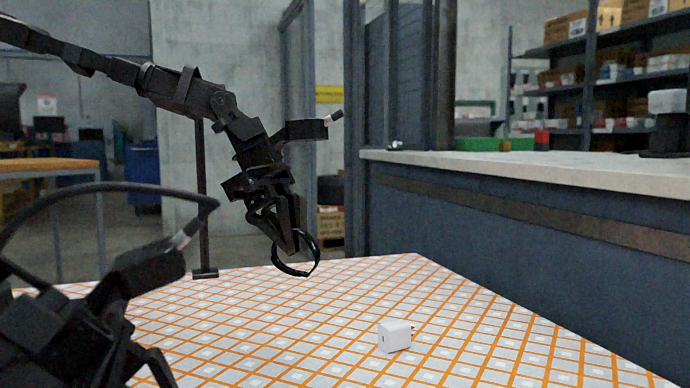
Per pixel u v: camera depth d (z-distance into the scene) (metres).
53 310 0.348
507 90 4.256
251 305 0.963
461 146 2.072
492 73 6.060
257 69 5.271
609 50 3.565
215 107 0.619
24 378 0.592
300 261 4.280
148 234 5.529
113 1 13.528
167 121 5.081
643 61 3.261
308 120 0.596
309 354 0.746
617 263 1.044
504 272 1.428
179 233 0.382
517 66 6.125
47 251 4.767
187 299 1.003
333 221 4.638
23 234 5.610
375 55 2.767
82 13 13.359
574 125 3.865
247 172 0.574
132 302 0.990
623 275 1.031
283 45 5.230
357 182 2.987
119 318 0.410
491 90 6.084
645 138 3.529
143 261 0.355
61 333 0.361
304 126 0.598
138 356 0.414
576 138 4.150
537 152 1.885
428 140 2.117
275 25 5.271
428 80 2.085
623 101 3.609
